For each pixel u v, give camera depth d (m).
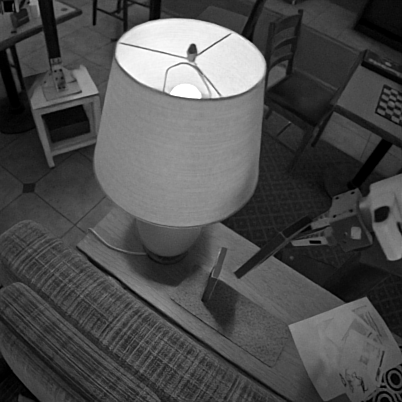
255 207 2.084
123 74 0.450
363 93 1.679
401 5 3.712
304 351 0.838
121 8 3.001
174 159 0.492
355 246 0.516
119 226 0.980
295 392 0.774
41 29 1.646
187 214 0.566
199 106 0.438
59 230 1.798
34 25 1.636
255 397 0.694
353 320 0.904
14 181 1.938
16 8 1.341
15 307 0.716
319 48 3.505
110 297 0.780
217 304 0.881
